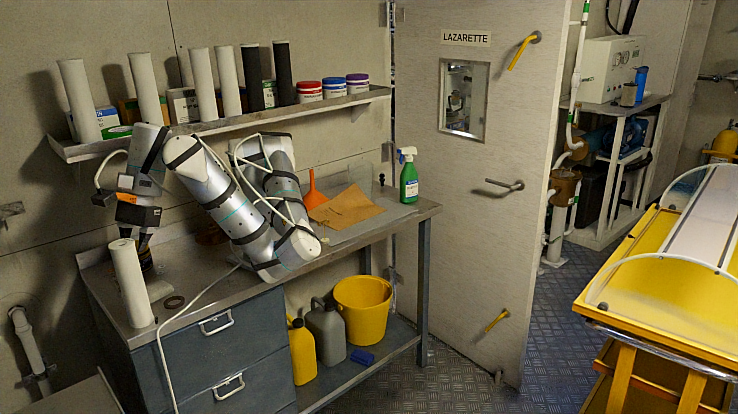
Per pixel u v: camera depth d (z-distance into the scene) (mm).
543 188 1910
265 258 1325
